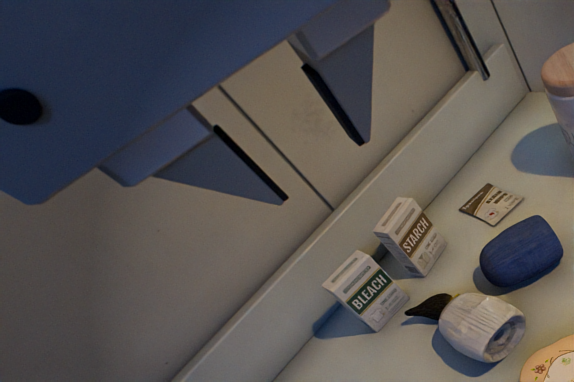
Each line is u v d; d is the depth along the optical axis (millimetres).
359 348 730
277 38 112
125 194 579
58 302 564
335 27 132
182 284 647
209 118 616
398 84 780
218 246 664
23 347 554
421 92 812
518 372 622
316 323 771
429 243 760
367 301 704
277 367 747
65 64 94
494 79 879
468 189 848
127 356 627
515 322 635
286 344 746
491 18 867
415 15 767
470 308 629
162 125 123
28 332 553
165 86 105
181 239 632
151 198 597
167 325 649
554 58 691
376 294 710
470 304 635
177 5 98
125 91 102
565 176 789
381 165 784
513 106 929
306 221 739
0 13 84
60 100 97
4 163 98
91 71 96
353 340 742
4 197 510
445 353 675
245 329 697
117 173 124
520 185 811
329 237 746
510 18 896
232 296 696
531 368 574
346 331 757
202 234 647
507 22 894
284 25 111
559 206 757
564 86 652
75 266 565
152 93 105
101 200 565
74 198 548
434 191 857
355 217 766
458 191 854
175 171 135
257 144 662
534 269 665
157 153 126
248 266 699
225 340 682
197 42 104
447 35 816
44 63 92
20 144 97
